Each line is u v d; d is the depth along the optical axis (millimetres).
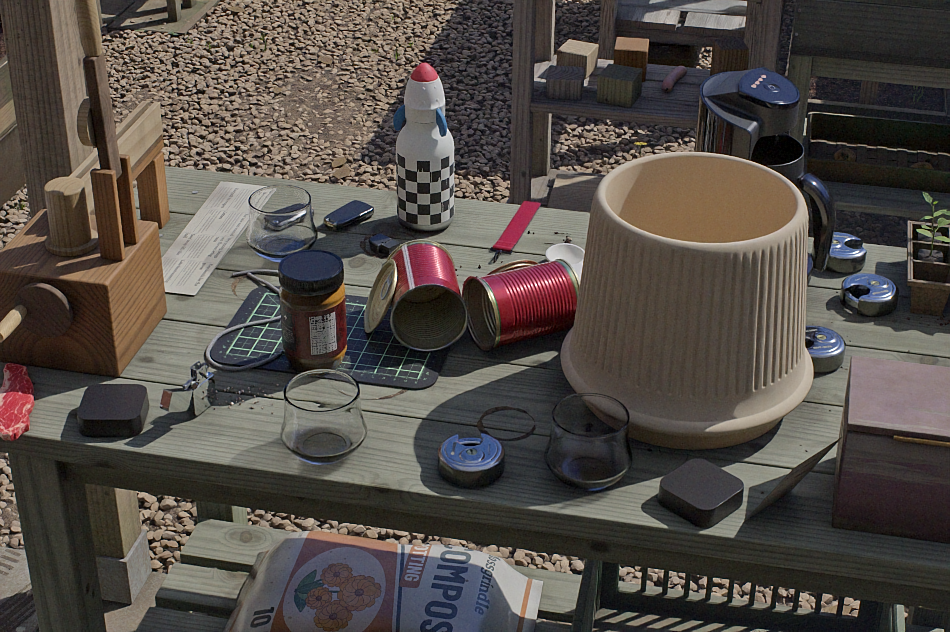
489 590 2213
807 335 1898
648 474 1713
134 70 4561
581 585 2050
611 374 1734
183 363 1887
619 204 1801
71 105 2232
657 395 1708
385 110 4332
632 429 1758
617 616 2281
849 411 1590
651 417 1718
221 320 1968
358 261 2093
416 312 1975
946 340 1942
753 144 1887
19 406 1793
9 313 1795
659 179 1818
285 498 1815
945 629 2303
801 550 1615
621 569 2741
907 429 1564
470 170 4019
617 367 1722
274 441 1758
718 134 1894
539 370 1880
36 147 2251
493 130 4236
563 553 1768
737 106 1902
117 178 1810
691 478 1669
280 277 1815
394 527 1802
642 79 3485
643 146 4160
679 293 1653
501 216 2200
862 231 3781
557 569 2751
